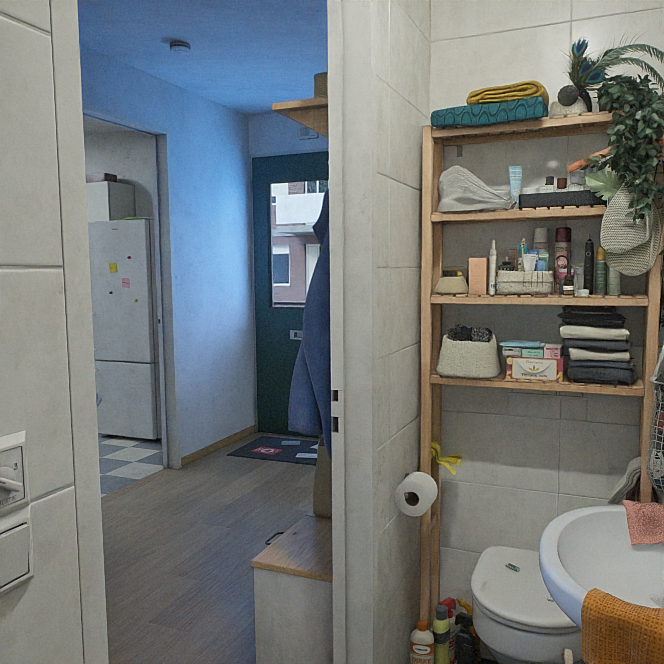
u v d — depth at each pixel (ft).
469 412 7.197
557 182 6.131
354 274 5.519
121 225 16.446
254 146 17.075
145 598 8.859
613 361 6.095
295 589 6.442
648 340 5.840
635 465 6.145
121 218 17.394
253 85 14.237
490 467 7.157
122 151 18.803
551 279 6.229
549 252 6.689
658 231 5.685
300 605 6.437
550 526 4.045
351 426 5.670
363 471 5.667
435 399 7.172
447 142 6.881
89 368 2.459
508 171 6.772
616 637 2.995
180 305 14.565
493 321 6.986
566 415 6.781
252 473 14.284
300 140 16.533
